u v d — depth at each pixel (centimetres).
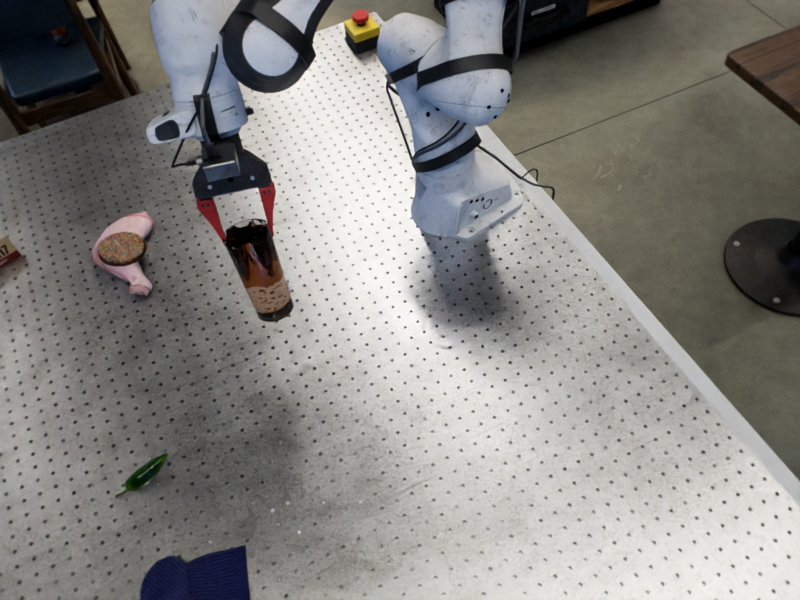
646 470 103.4
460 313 122.1
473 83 100.4
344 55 167.8
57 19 213.9
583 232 242.8
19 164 153.4
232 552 100.3
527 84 291.0
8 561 102.4
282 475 107.1
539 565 96.7
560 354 115.9
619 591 94.0
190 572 98.4
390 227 134.9
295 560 99.5
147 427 113.5
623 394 110.8
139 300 128.9
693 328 217.3
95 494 107.5
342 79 162.5
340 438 110.0
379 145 148.5
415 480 105.1
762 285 222.1
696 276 228.6
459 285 125.6
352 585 96.9
